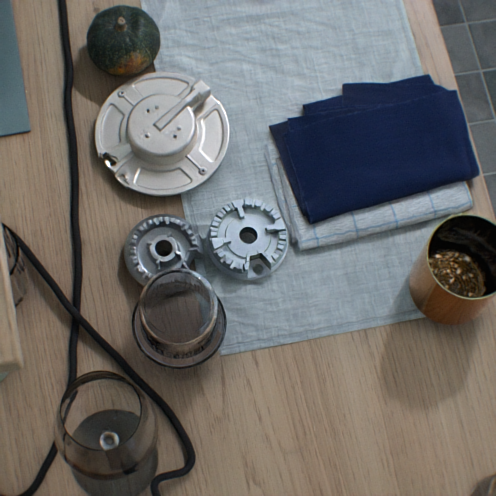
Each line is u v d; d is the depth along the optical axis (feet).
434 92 4.079
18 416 3.741
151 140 3.918
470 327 3.883
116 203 3.966
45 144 4.020
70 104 4.044
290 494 3.700
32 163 3.998
